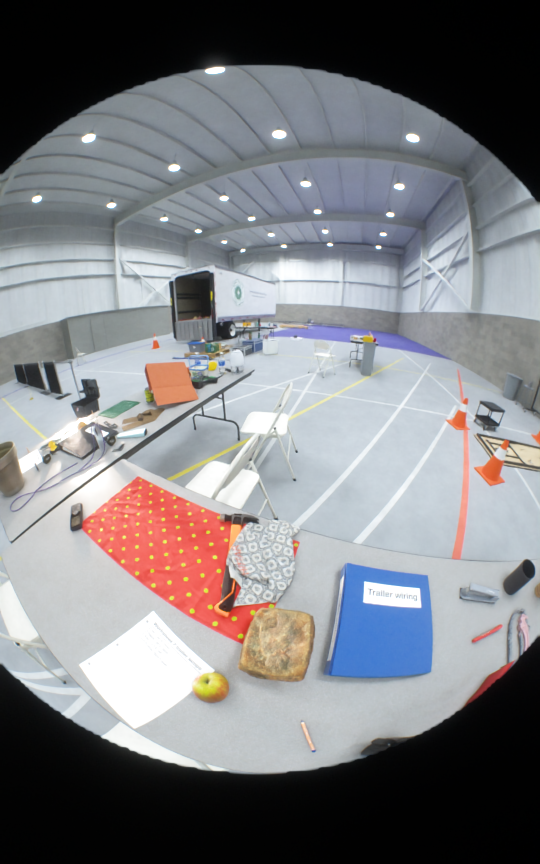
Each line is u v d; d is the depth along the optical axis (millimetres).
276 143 5090
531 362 3072
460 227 5558
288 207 12170
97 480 830
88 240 9219
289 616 354
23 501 636
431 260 10334
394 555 527
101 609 371
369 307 21624
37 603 304
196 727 144
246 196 10540
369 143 3947
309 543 606
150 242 13876
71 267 9041
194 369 2052
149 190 8026
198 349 6941
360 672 239
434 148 2371
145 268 14427
